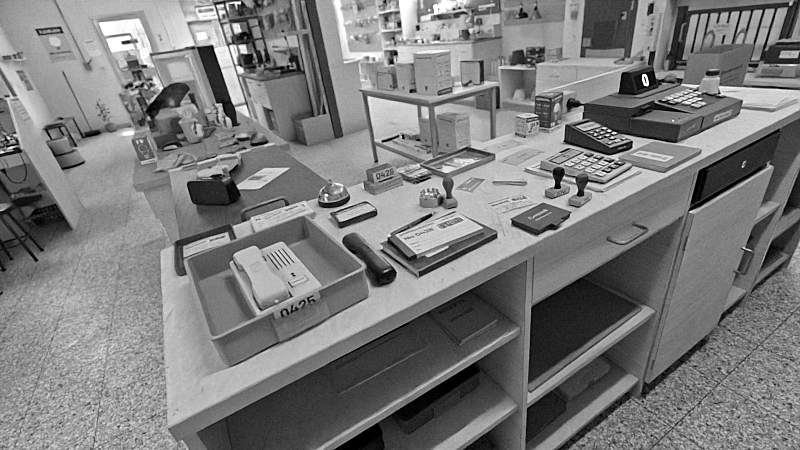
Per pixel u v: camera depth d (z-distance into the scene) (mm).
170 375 546
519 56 5058
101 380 1849
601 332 1145
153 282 2582
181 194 1291
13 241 3449
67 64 7753
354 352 836
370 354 825
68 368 1954
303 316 575
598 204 814
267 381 522
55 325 2298
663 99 1175
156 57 4434
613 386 1355
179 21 8408
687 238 1058
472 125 4946
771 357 1483
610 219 847
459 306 901
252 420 724
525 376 910
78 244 3298
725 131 1082
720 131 1087
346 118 5344
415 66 3037
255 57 6318
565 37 4541
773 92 1344
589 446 1284
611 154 1046
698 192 1018
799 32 3007
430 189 1001
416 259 693
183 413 486
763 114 1162
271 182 1276
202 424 494
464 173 1066
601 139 1061
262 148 1681
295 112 5380
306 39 4889
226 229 931
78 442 1561
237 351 539
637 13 3804
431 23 6728
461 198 929
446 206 890
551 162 966
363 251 713
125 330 2165
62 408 1729
